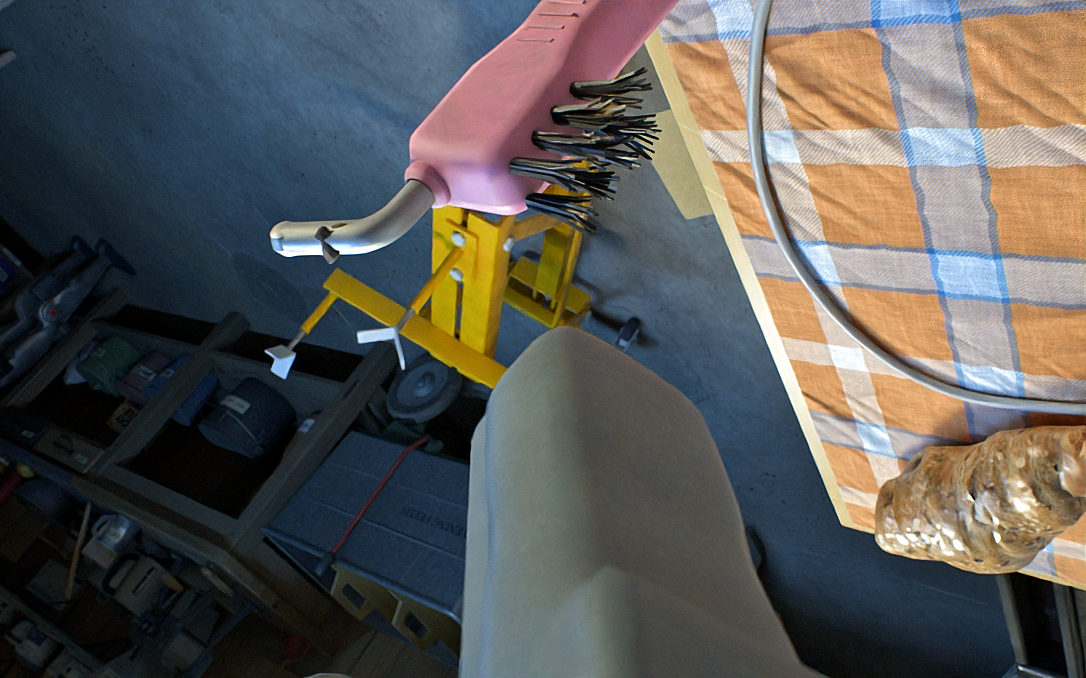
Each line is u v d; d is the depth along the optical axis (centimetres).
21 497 371.0
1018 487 39.8
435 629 270.2
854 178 36.4
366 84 211.3
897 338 42.0
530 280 221.6
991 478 40.9
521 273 222.2
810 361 46.8
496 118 22.0
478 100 22.8
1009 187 33.0
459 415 334.1
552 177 20.8
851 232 38.6
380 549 253.1
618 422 6.5
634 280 214.0
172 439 443.5
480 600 5.7
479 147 21.7
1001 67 29.9
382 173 236.8
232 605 307.6
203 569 280.8
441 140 22.3
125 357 418.6
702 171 40.8
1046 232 33.7
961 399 42.1
